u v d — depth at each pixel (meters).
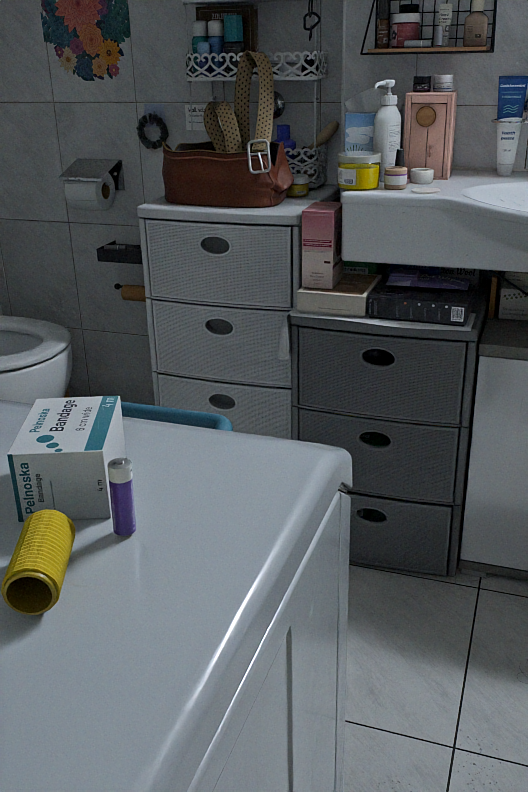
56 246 2.342
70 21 2.054
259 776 0.498
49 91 2.152
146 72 2.041
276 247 1.709
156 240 1.799
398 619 1.672
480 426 1.648
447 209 1.502
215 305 1.976
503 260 1.513
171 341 1.891
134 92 2.074
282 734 0.543
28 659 0.396
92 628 0.417
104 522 0.508
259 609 0.447
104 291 2.349
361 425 1.697
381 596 1.742
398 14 1.651
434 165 1.660
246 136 1.803
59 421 0.531
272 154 1.801
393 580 1.793
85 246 2.309
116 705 0.370
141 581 0.453
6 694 0.375
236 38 1.848
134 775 0.336
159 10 1.968
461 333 1.549
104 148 2.165
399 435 1.678
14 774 0.335
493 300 1.696
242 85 1.776
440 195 1.505
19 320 2.131
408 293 1.597
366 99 1.716
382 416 1.672
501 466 1.668
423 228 1.539
